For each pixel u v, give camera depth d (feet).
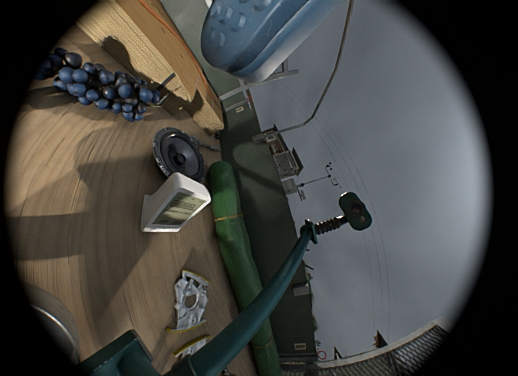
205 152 1.455
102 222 0.246
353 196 0.533
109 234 0.263
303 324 0.881
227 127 2.232
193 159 0.860
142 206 0.478
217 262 0.989
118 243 0.290
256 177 1.693
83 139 0.171
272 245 1.380
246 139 1.949
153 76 0.454
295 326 0.905
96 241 0.199
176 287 0.466
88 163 0.206
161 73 0.463
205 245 0.926
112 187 0.321
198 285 0.644
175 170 0.591
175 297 0.430
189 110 1.142
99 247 0.203
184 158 0.769
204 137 1.526
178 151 0.722
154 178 0.604
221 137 2.203
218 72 1.469
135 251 0.357
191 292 0.515
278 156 6.699
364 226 0.429
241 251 0.993
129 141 0.429
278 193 1.523
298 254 0.494
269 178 1.619
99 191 0.255
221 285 0.883
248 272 0.950
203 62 1.187
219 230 1.041
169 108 0.765
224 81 1.700
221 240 1.008
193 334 0.361
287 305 1.064
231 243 0.983
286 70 1.557
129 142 0.429
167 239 0.581
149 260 0.410
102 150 0.271
